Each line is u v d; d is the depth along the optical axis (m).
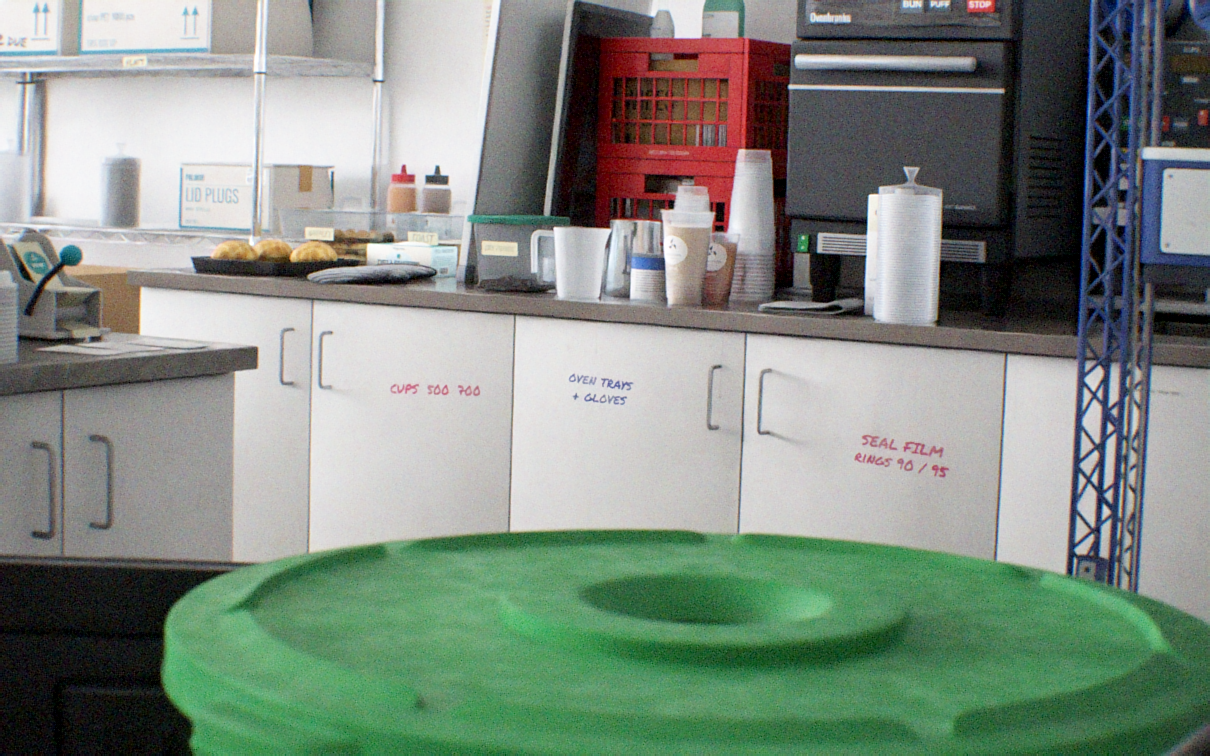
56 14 5.118
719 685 1.227
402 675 1.226
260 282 4.119
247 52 4.949
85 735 1.797
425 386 3.950
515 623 1.352
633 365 3.714
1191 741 0.914
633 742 1.098
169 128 5.492
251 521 4.192
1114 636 1.381
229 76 5.344
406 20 5.075
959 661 1.302
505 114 4.164
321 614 1.383
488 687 1.206
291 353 4.114
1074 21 3.857
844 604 1.397
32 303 2.653
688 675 1.250
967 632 1.386
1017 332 3.332
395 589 1.474
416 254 4.340
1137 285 2.537
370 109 5.146
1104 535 3.284
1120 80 2.616
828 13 3.775
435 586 1.489
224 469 2.682
